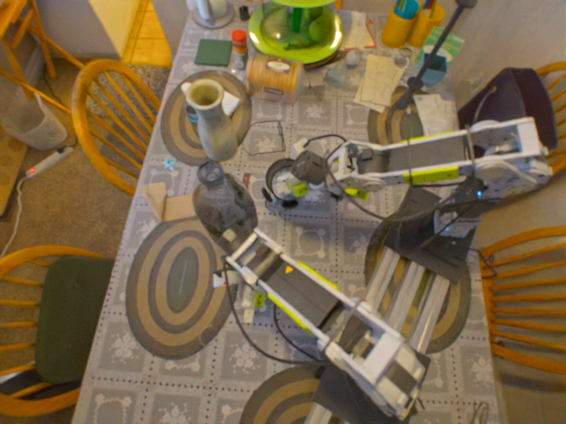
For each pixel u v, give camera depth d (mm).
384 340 333
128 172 995
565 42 1060
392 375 353
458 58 1735
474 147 1091
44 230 1611
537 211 1175
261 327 771
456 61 1755
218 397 712
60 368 754
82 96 800
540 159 440
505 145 465
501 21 1386
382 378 352
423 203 846
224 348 751
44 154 1778
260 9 1120
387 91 1049
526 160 408
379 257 844
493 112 1029
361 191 587
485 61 1500
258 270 468
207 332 760
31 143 1684
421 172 473
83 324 842
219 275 624
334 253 847
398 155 508
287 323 777
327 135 598
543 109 980
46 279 778
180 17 1698
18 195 1676
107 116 1875
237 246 562
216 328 764
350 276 826
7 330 1426
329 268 832
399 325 742
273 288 441
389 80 1068
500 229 1376
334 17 1118
